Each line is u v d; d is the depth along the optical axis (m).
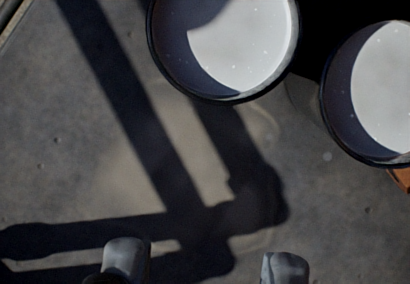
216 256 0.552
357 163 0.550
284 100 0.542
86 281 0.244
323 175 0.550
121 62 0.532
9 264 0.543
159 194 0.543
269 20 0.420
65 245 0.544
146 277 0.260
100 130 0.536
